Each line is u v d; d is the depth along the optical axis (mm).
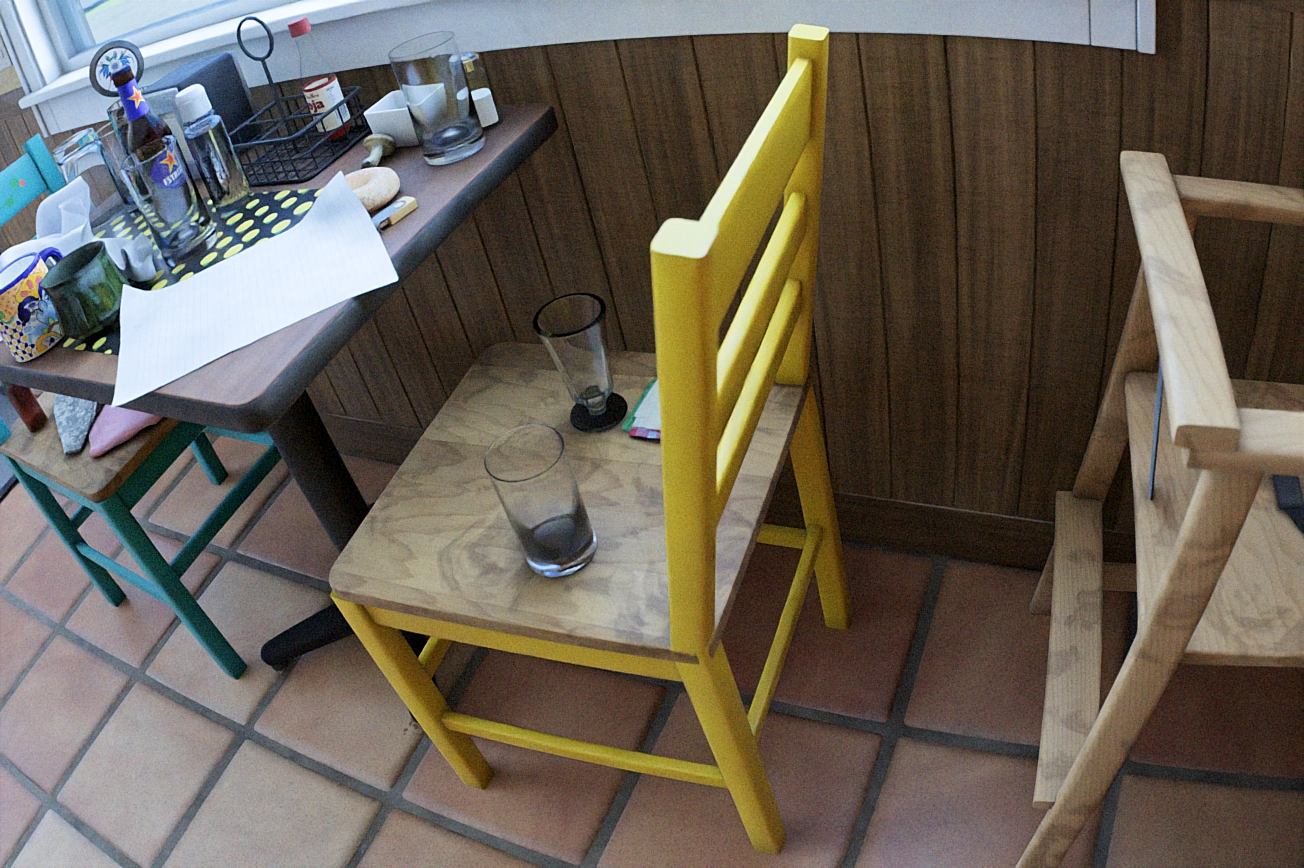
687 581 745
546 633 873
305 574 1658
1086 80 835
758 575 1450
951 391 1187
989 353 1121
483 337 1485
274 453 1528
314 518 1766
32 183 1406
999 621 1280
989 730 1155
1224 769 1000
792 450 1129
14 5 1375
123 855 1238
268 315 824
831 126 1005
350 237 903
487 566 946
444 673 1425
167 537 1820
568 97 1117
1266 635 627
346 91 1131
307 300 827
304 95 1161
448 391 1618
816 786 1158
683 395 608
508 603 903
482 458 1074
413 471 1082
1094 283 990
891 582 1382
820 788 1154
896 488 1345
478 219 1317
